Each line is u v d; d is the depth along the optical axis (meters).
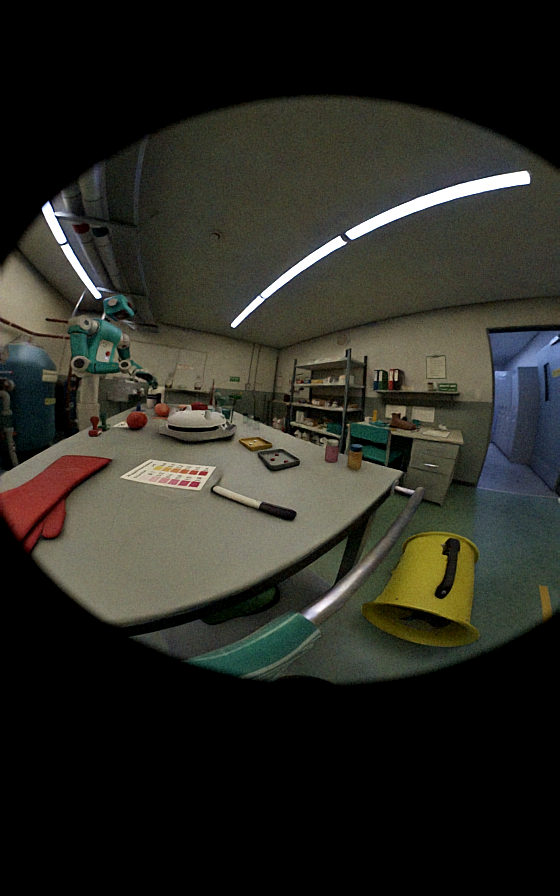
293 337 3.146
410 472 1.172
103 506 0.068
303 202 0.503
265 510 0.156
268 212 0.563
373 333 2.219
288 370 3.630
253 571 0.069
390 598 0.177
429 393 1.596
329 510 0.176
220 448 0.363
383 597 0.194
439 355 1.592
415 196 0.371
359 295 1.587
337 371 2.630
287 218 0.629
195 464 0.251
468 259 0.740
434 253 0.797
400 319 1.936
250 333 2.927
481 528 0.574
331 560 0.523
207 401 2.841
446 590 0.136
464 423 1.352
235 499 0.168
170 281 1.108
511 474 1.179
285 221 0.654
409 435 1.231
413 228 0.619
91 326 0.304
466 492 1.071
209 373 2.848
